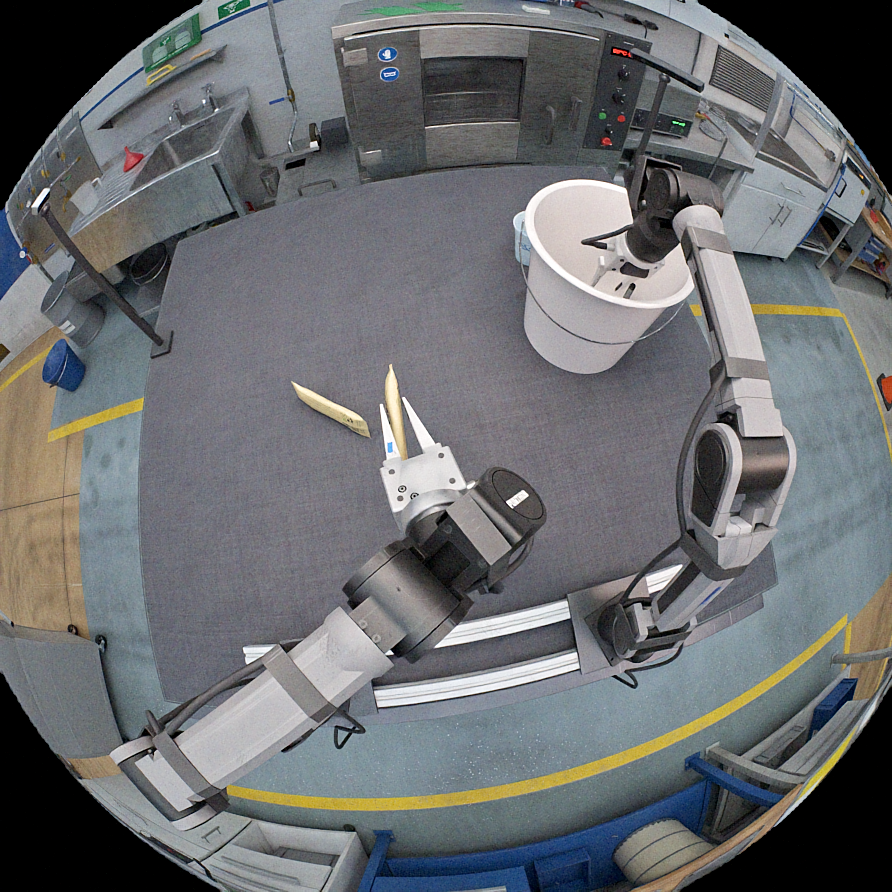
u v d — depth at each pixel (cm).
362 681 23.0
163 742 16.6
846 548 138.1
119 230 109.5
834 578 133.9
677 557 63.7
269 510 67.3
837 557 137.3
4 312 138.9
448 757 121.6
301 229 88.3
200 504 67.6
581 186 57.5
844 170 83.7
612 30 58.7
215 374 76.0
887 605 119.2
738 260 194.8
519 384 74.1
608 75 76.8
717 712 120.4
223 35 73.5
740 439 26.7
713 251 29.5
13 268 114.2
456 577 29.9
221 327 79.7
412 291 80.9
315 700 21.3
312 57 108.5
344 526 66.5
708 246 29.6
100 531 147.3
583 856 81.6
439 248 84.8
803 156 124.5
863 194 95.6
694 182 30.0
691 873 28.1
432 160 104.3
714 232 29.8
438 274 82.3
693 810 88.9
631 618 42.9
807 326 181.2
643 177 37.4
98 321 182.7
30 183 59.8
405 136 94.1
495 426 71.6
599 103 88.2
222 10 51.7
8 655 44.3
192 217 122.0
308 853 90.8
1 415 171.6
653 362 75.6
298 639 57.2
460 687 55.9
